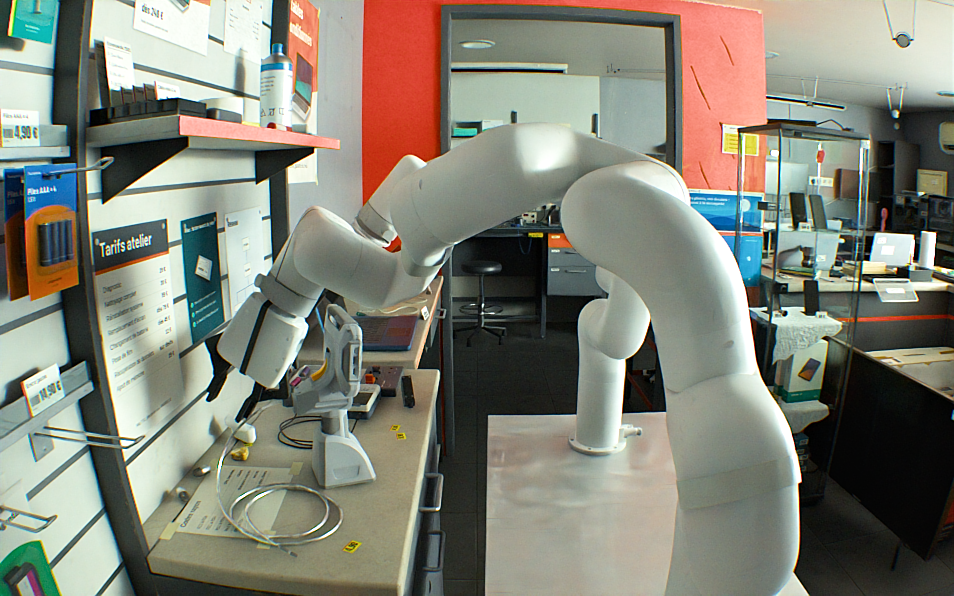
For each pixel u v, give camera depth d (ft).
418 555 3.176
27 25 1.366
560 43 12.106
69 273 1.655
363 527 2.530
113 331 2.252
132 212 2.414
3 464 1.453
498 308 17.847
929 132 15.417
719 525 1.336
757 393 1.370
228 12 3.279
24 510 1.290
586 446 4.041
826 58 10.818
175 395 2.823
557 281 15.725
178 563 2.117
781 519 1.310
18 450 1.547
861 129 16.826
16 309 1.598
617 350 3.630
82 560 1.816
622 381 3.984
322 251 2.149
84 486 1.928
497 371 13.578
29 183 1.395
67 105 1.735
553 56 13.661
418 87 8.349
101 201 2.147
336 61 6.691
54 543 1.659
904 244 9.250
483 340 16.015
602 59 13.792
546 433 4.340
